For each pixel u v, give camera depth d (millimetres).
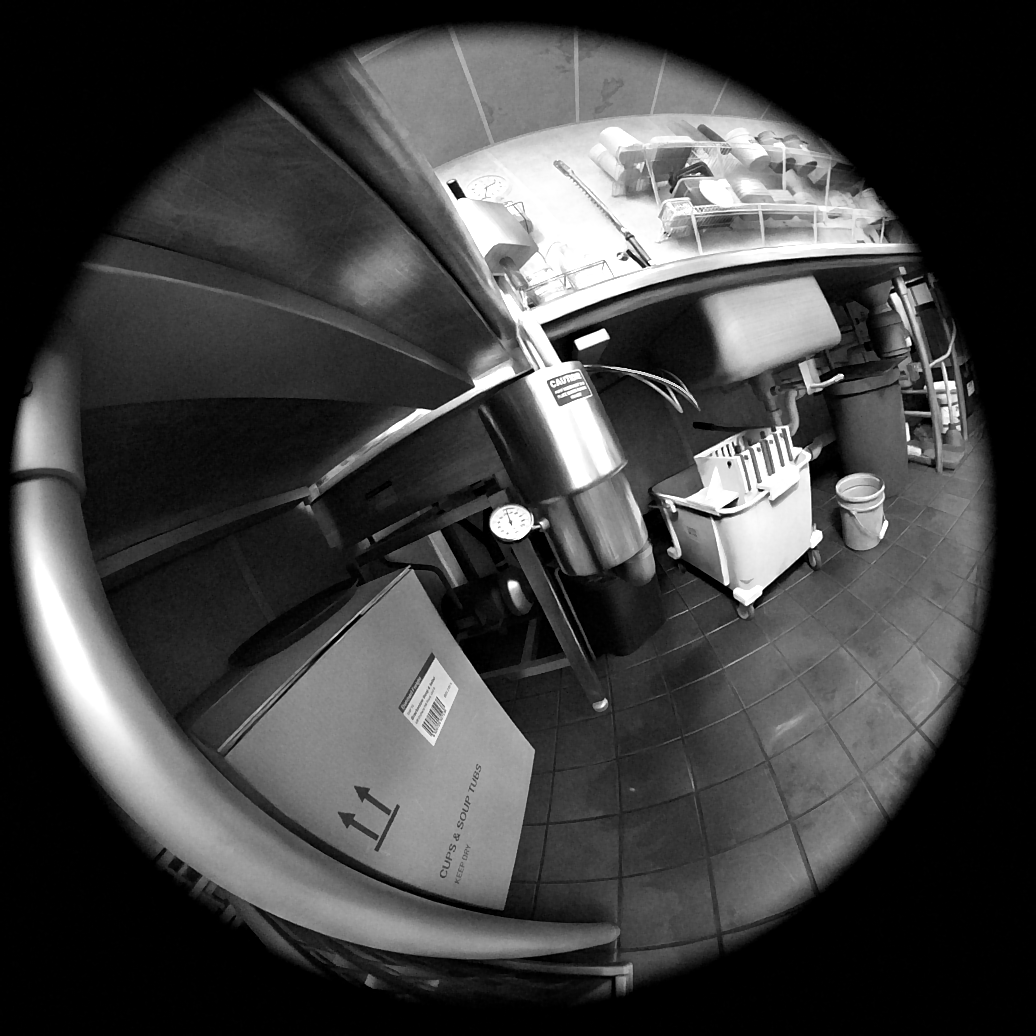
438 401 507
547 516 505
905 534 366
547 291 1042
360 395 312
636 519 490
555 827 416
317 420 362
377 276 167
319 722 262
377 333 227
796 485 580
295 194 62
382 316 224
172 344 73
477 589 984
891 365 376
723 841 208
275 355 154
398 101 394
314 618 411
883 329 384
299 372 194
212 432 205
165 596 359
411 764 341
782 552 624
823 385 421
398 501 679
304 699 262
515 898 251
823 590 550
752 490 617
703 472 773
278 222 72
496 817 406
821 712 294
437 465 643
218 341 101
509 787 498
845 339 807
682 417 1225
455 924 53
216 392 138
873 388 438
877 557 434
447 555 1595
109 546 157
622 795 434
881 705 174
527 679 1006
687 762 430
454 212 161
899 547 368
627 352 949
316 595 673
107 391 51
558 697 852
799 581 659
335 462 619
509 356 552
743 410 1144
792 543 620
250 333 117
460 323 312
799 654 463
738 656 609
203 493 295
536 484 473
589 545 481
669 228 943
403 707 396
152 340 59
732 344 498
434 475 649
